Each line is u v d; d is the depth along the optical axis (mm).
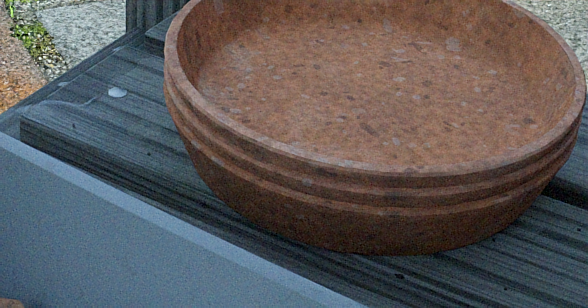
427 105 419
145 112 435
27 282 329
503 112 419
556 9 1712
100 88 447
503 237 386
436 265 370
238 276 286
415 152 392
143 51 476
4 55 1456
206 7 435
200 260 291
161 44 487
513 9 450
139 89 449
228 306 291
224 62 434
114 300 312
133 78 456
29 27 1524
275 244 387
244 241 373
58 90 443
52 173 311
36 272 326
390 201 351
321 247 372
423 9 470
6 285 334
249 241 374
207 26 434
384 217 352
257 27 456
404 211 352
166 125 429
